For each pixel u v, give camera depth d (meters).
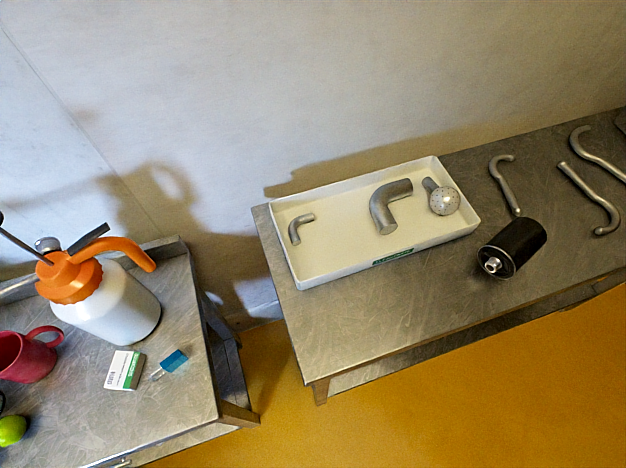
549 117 0.993
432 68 0.702
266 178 0.810
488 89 0.810
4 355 0.685
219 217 0.872
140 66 0.516
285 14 0.523
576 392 1.447
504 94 0.843
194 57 0.531
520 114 0.934
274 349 1.519
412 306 0.678
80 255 0.545
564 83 0.886
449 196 0.726
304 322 0.660
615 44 0.827
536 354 1.520
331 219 0.770
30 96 0.501
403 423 1.384
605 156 0.874
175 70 0.538
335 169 0.867
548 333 1.566
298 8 0.522
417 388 1.448
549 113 0.976
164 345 0.735
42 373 0.690
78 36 0.460
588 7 0.706
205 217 0.854
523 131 1.008
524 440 1.360
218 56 0.542
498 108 0.881
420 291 0.693
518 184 0.827
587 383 1.464
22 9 0.419
